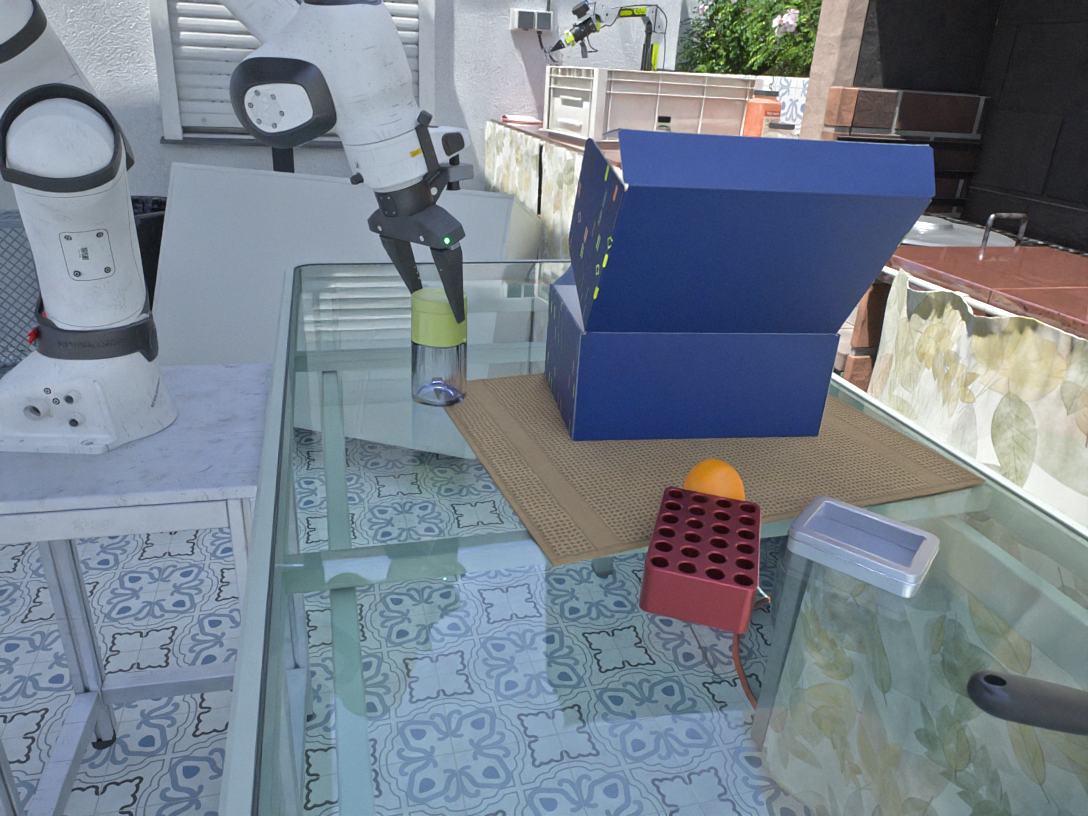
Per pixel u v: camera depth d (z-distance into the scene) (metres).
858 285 0.785
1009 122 1.860
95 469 0.861
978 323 0.864
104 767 1.325
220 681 1.360
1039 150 1.786
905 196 0.685
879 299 1.094
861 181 0.680
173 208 2.409
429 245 0.808
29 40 0.765
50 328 0.877
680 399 0.856
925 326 0.947
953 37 1.863
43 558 1.189
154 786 1.296
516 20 3.124
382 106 0.735
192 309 2.394
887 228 0.717
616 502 0.739
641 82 2.330
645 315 0.793
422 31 3.060
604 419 0.852
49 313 0.874
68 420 0.890
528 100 3.310
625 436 0.865
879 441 0.901
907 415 0.983
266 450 0.799
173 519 0.844
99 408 0.899
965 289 0.916
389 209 0.807
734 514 0.652
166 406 0.972
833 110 1.816
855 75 1.834
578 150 2.213
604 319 0.792
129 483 0.838
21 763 1.320
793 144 0.677
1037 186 1.797
